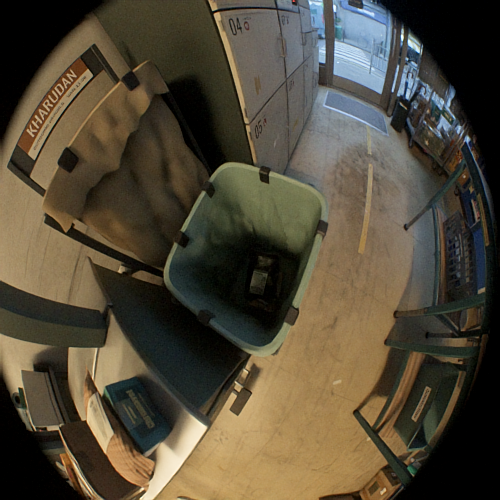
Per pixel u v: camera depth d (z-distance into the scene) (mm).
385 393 531
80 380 246
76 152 139
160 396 188
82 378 245
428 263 622
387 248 791
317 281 890
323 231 320
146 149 292
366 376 632
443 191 288
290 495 416
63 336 139
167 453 152
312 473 476
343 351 733
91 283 309
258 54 292
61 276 367
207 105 421
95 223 251
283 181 394
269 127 572
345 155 1056
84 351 263
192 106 444
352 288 815
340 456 470
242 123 443
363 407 565
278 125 643
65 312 160
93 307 284
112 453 74
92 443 90
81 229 429
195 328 540
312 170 1094
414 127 704
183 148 393
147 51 217
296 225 546
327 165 1073
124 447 83
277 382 790
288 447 622
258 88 386
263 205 565
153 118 272
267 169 401
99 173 202
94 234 499
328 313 823
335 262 886
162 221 434
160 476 130
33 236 201
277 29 261
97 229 265
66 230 187
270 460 610
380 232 833
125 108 185
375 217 868
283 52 386
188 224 429
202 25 151
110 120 171
